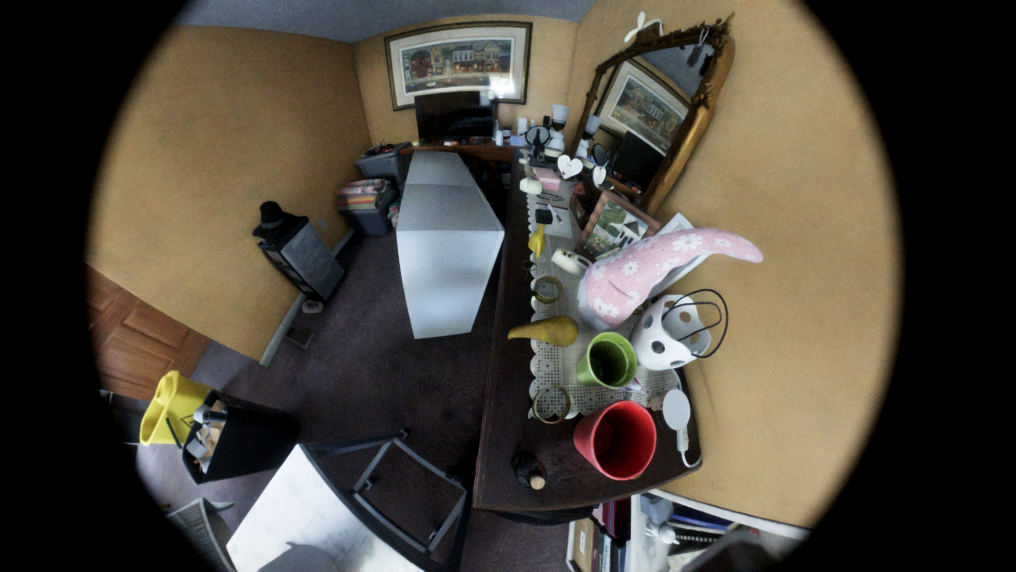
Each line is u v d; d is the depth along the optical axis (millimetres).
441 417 794
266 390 634
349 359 935
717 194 233
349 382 839
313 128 926
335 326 1071
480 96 1184
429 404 835
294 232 811
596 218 427
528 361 317
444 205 656
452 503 488
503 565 269
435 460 635
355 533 102
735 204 192
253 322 687
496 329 366
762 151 113
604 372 290
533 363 313
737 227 193
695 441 168
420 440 697
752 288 161
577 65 934
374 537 106
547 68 1096
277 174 764
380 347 1023
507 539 367
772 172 106
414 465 601
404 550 106
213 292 422
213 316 411
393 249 1624
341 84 976
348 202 1396
